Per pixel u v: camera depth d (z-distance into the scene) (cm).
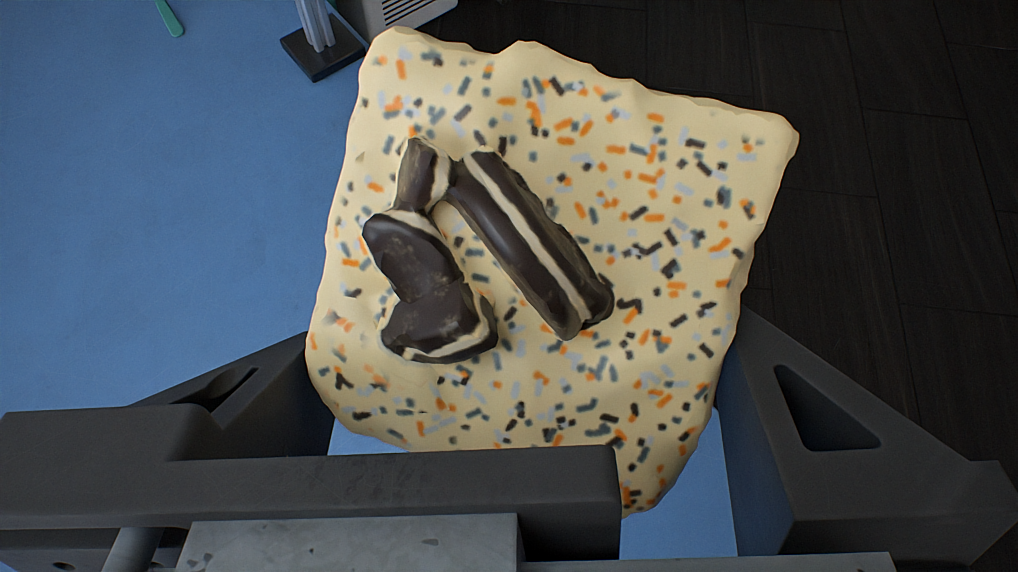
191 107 56.0
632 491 11.5
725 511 41.8
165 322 46.9
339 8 178.2
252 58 58.7
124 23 60.5
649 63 178.0
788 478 9.3
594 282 10.6
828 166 163.3
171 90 56.8
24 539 8.5
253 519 7.4
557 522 7.2
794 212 156.8
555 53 10.1
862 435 9.9
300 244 50.1
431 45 10.1
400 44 10.0
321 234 50.5
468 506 7.0
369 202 10.7
